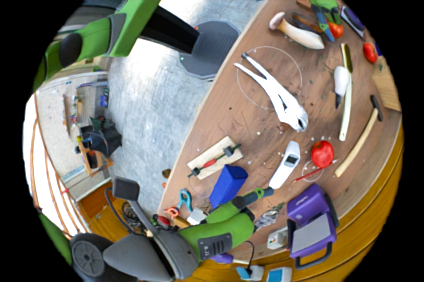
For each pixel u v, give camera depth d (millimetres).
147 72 1435
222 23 697
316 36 124
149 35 451
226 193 324
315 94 215
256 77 249
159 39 532
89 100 1759
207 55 855
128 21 165
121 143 2310
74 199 1877
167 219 667
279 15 132
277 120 279
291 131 272
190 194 478
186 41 736
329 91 193
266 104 277
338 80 149
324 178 260
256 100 283
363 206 105
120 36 192
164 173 1814
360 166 181
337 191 243
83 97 1534
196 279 527
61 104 944
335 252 95
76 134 1724
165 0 876
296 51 196
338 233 146
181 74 1269
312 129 246
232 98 304
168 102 1455
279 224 375
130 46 256
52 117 764
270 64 238
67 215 754
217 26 723
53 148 957
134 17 166
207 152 370
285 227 358
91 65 1844
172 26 526
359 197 136
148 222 88
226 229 115
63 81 746
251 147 327
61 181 1280
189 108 1374
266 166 327
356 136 177
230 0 707
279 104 250
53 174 906
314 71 195
